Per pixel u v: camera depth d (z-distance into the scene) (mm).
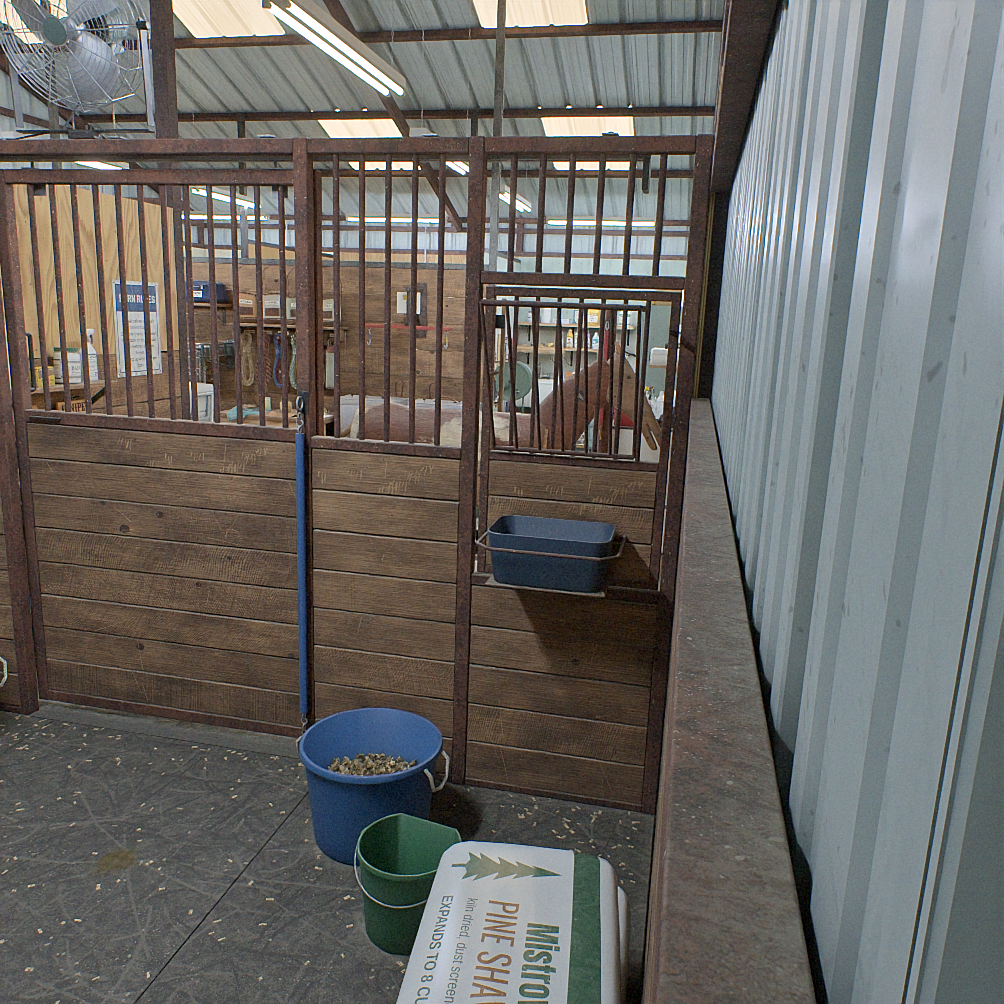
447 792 3040
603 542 2546
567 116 8278
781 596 581
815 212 539
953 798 202
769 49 1249
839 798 325
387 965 2228
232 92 8613
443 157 2678
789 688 509
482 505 2887
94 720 3468
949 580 218
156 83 4800
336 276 2835
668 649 2831
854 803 300
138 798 2931
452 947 1564
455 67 7787
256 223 2953
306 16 3089
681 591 765
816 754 393
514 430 2755
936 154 266
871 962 278
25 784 2989
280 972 2191
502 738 3043
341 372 7388
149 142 2871
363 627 3076
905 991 227
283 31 7578
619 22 6942
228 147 2813
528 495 2845
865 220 372
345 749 2912
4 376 3214
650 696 2887
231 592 3275
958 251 247
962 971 203
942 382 253
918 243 278
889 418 297
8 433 3256
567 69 7640
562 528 2814
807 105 637
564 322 10693
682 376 2639
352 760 2904
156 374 4918
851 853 299
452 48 7542
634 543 2809
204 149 2833
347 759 2895
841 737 331
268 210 11449
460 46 7472
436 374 2828
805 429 501
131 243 4604
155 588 3348
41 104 8849
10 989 2105
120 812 2847
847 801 311
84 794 2942
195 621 3335
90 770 3093
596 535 2791
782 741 517
